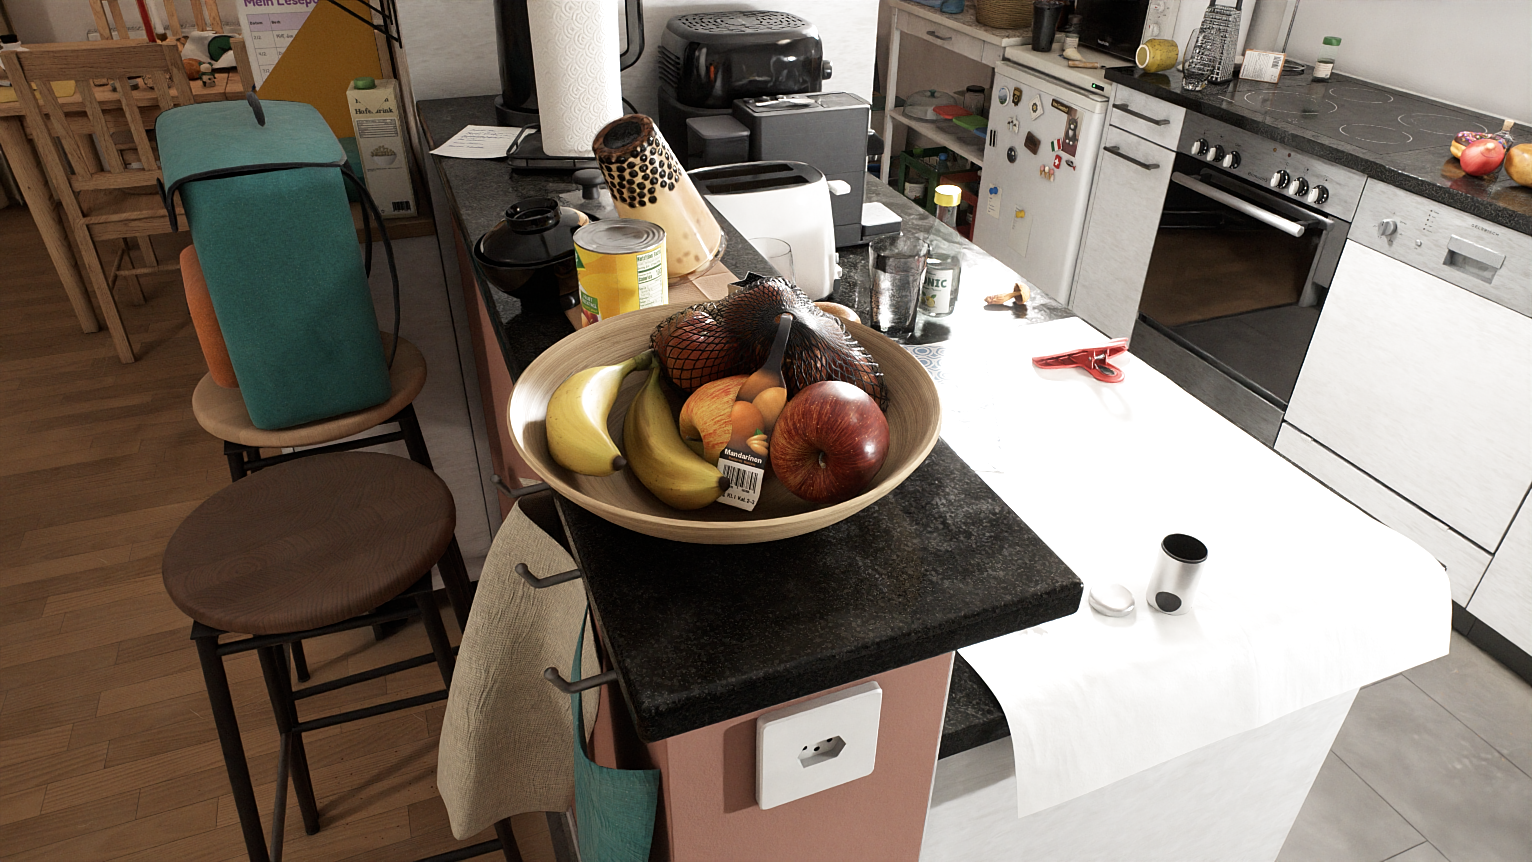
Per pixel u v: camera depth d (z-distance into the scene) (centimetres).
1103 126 280.6
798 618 58.8
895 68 390.2
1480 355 192.7
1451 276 194.6
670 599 60.0
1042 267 314.3
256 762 180.6
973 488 70.2
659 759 65.0
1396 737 190.5
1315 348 227.7
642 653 56.2
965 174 383.4
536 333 89.0
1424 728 192.5
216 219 118.4
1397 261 205.0
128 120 272.3
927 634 58.5
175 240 385.6
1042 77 301.4
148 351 310.1
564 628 93.6
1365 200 208.6
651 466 64.4
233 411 140.2
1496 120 232.5
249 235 120.9
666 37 154.7
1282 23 284.3
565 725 104.2
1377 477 219.1
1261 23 291.7
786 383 65.7
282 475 127.5
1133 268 279.0
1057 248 305.3
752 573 62.1
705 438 63.8
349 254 128.3
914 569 62.7
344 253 127.8
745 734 63.9
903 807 75.8
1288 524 99.7
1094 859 101.6
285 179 120.2
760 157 144.6
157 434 270.7
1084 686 80.9
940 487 70.3
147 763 180.0
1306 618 88.6
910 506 68.3
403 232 165.4
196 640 108.2
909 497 69.2
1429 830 173.3
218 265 120.9
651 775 65.2
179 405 283.5
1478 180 194.4
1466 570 204.2
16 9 383.7
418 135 164.8
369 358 136.1
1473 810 176.9
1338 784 181.1
